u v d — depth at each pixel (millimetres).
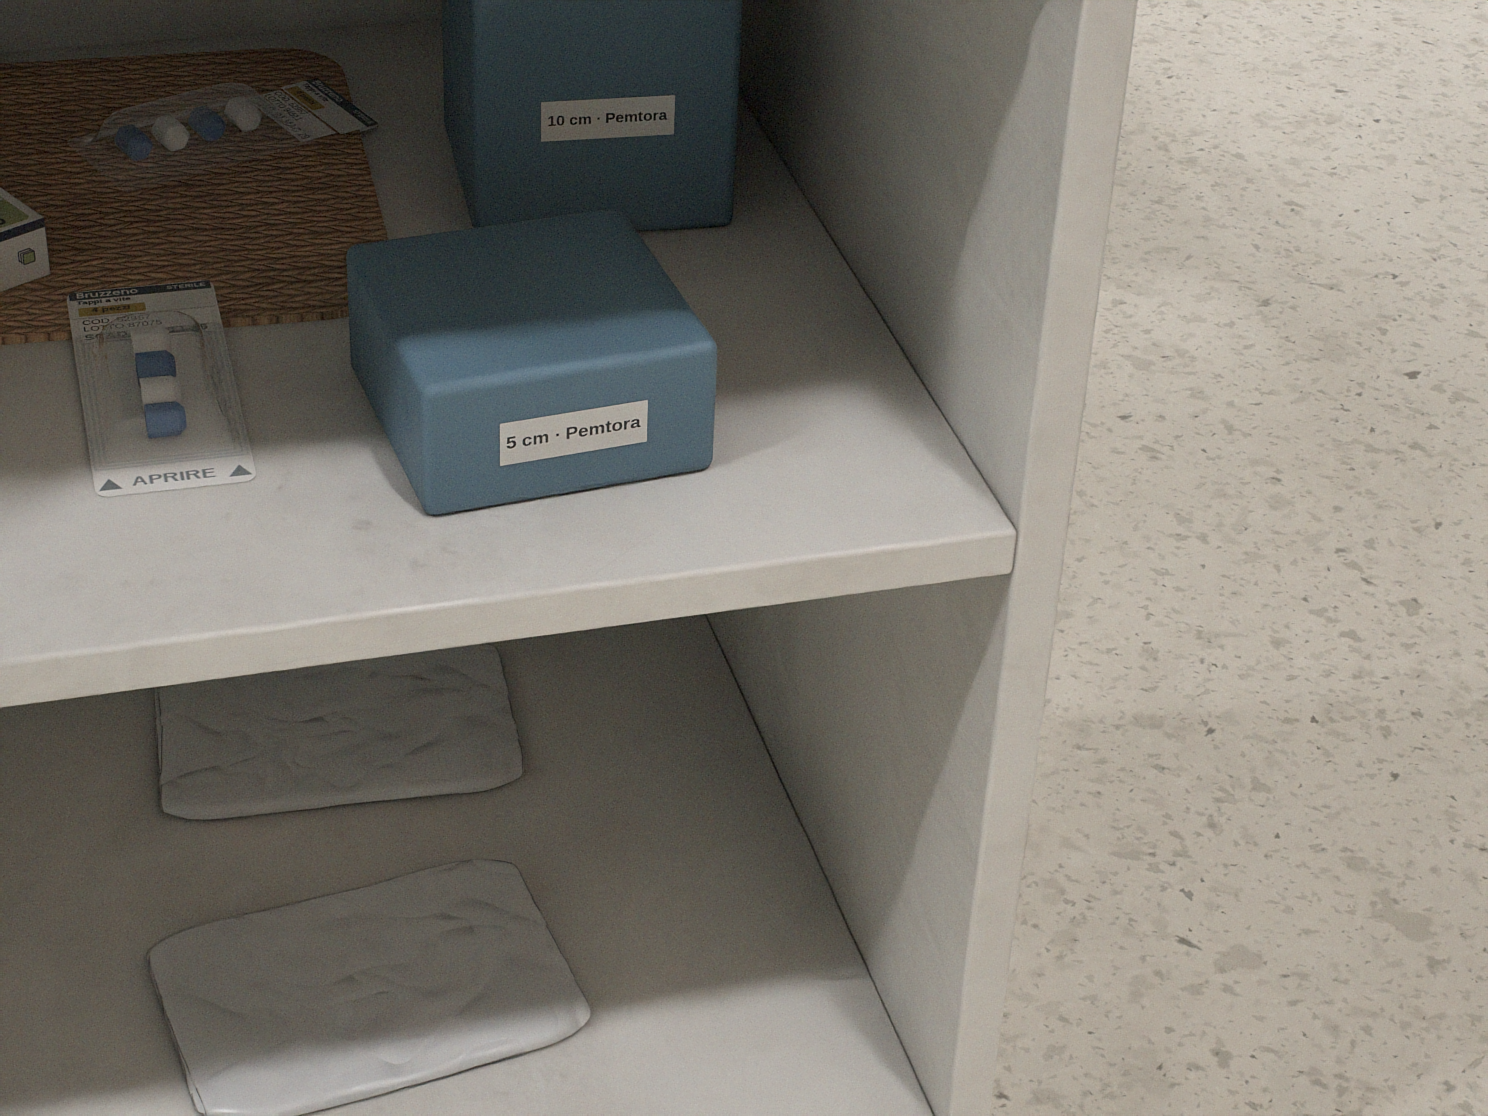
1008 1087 1310
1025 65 856
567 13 1007
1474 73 2260
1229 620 1625
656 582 883
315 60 1171
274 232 1048
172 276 1018
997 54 878
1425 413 1824
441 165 1105
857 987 1140
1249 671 1585
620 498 918
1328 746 1532
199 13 1188
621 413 905
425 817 1215
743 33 1157
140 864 1182
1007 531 912
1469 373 1868
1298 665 1592
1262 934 1405
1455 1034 1352
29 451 925
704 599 892
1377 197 2073
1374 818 1483
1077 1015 1352
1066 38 822
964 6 901
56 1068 1083
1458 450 1788
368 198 1073
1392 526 1713
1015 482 910
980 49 892
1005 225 890
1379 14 2348
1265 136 2149
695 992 1133
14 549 879
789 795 1238
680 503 917
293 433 941
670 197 1059
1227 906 1421
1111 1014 1353
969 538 909
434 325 906
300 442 937
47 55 1171
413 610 863
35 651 837
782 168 1116
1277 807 1487
